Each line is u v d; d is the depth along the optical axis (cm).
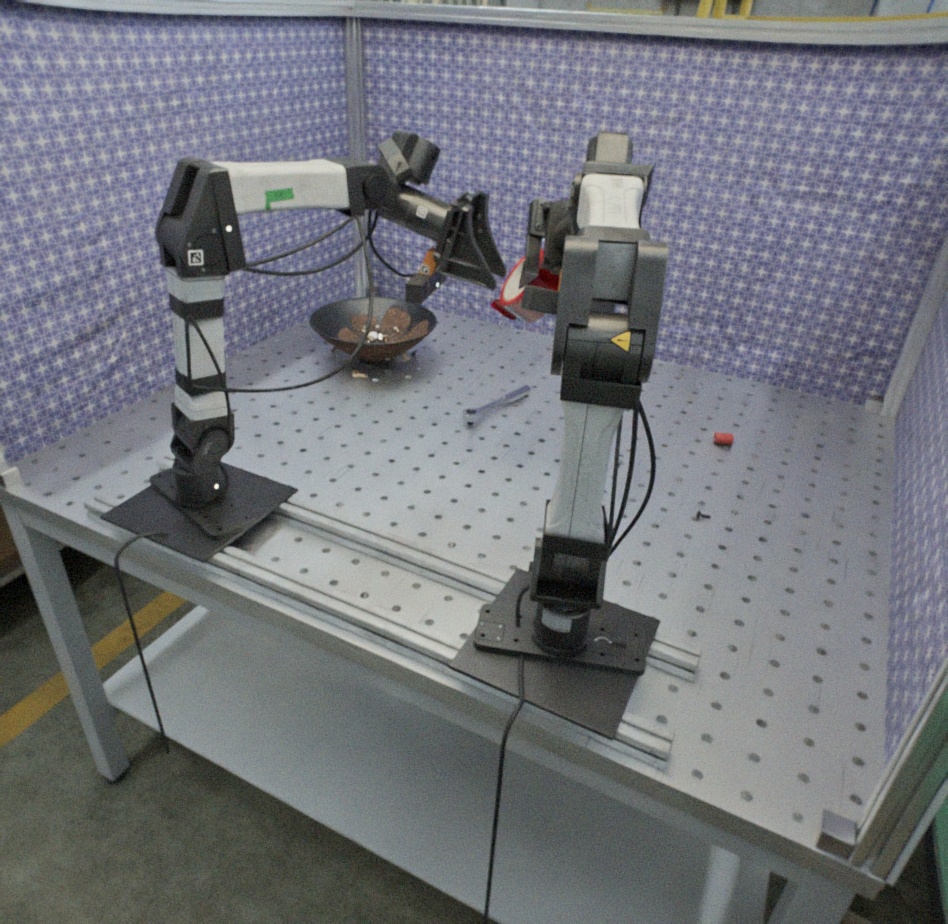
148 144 127.8
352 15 161.1
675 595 100.7
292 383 150.7
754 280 151.2
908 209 133.4
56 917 136.6
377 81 169.2
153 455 125.3
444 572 99.2
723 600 100.3
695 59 138.0
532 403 147.7
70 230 119.3
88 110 116.5
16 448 121.4
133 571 110.2
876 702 86.4
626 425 141.3
